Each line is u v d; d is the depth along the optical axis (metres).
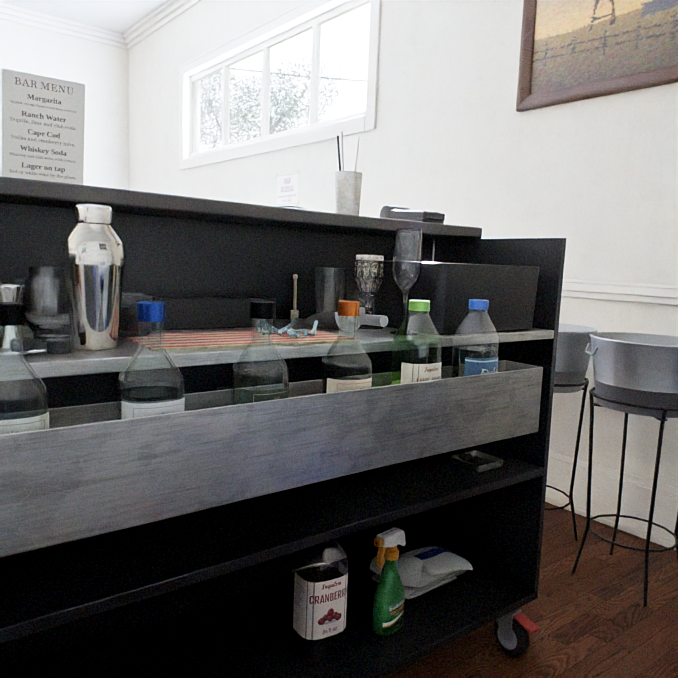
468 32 2.834
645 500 2.275
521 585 1.596
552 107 2.517
